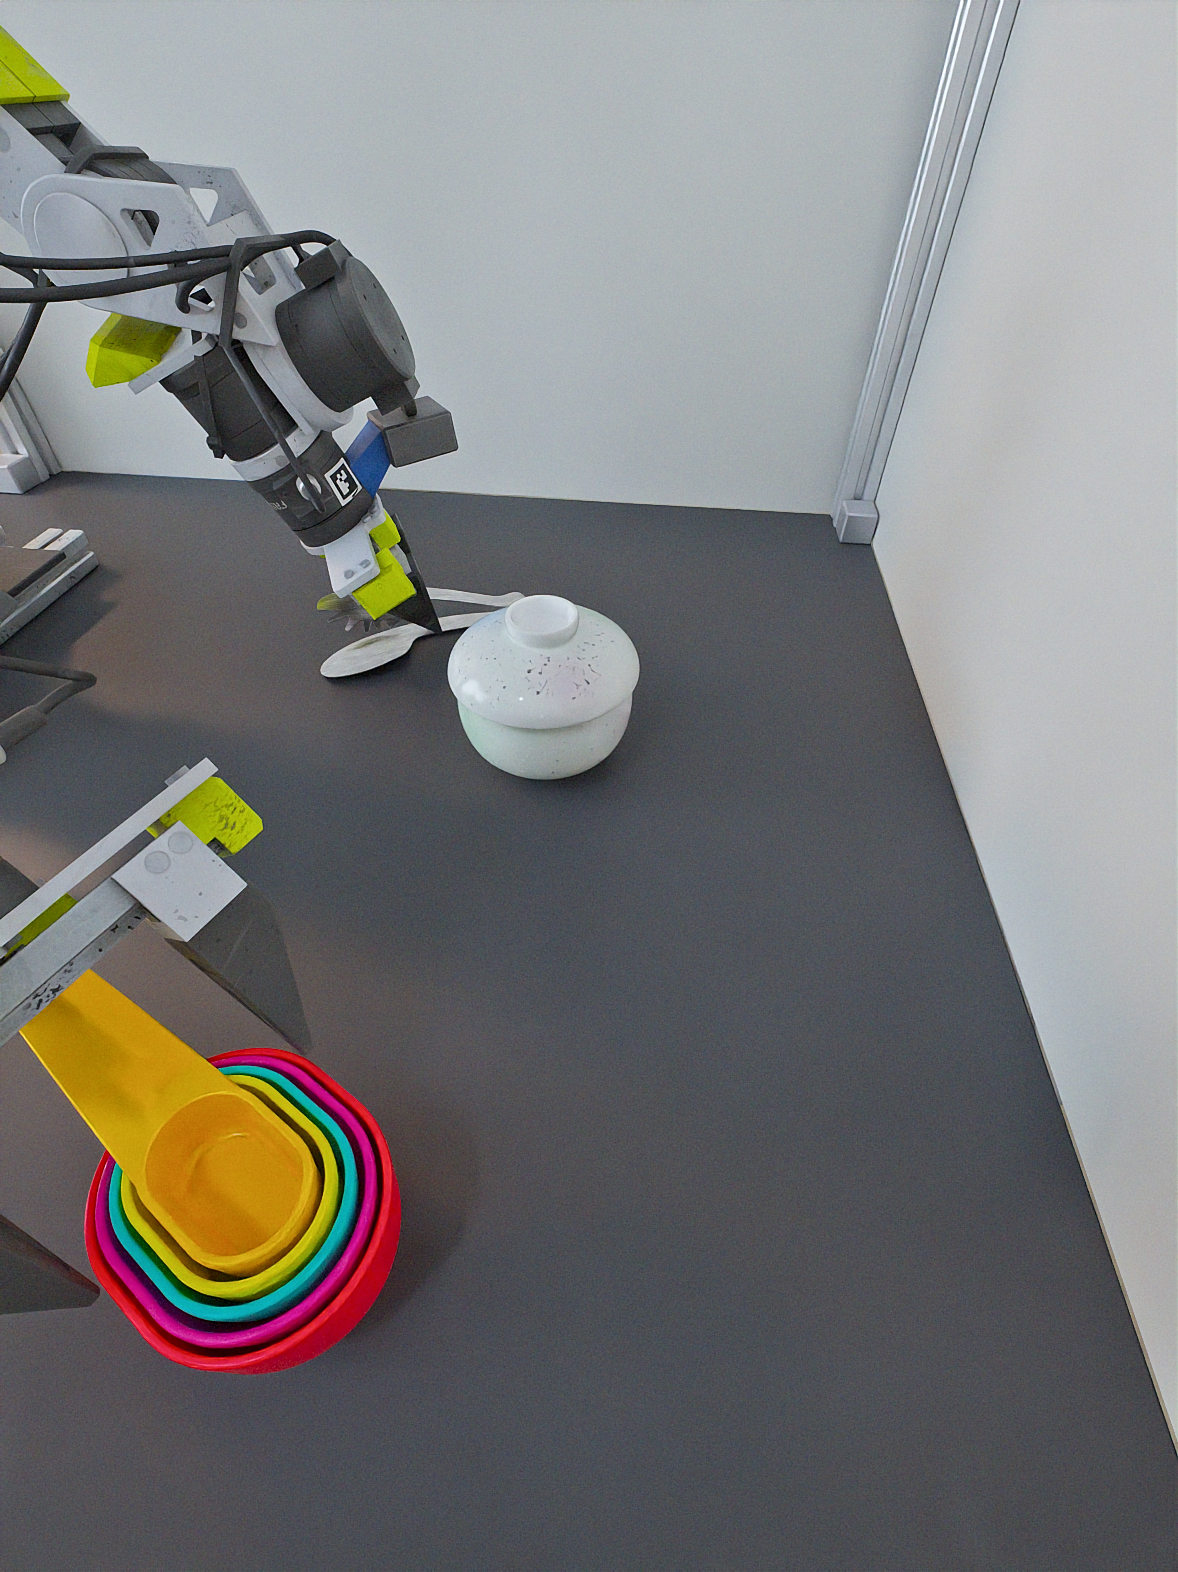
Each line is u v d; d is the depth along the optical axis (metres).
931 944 0.346
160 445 0.713
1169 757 0.250
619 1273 0.252
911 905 0.362
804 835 0.395
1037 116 0.393
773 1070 0.303
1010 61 0.435
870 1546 0.205
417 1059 0.305
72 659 0.509
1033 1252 0.256
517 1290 0.248
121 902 0.203
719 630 0.538
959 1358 0.235
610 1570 0.202
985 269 0.444
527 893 0.367
